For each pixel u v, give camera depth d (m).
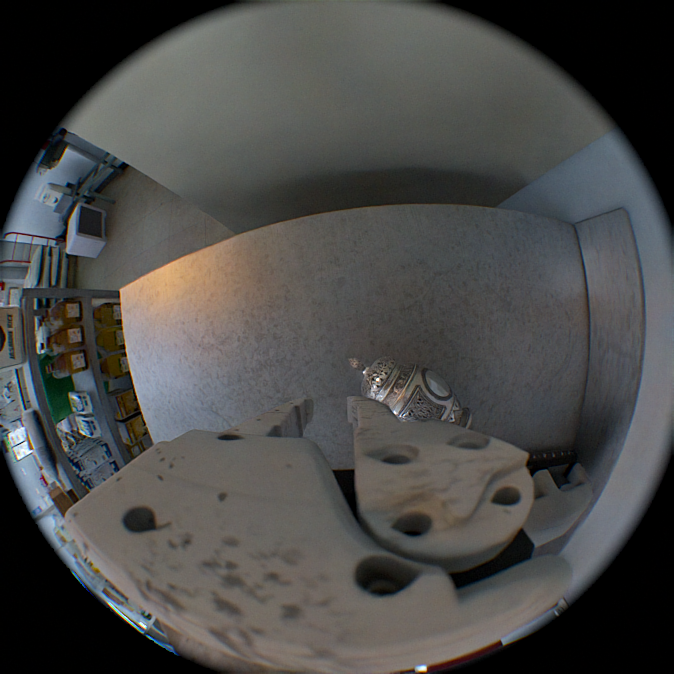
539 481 0.146
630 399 0.085
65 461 0.312
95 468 0.545
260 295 0.184
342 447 0.196
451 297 0.177
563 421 0.184
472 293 0.175
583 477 0.125
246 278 0.183
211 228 1.032
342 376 0.188
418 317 0.180
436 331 0.181
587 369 0.175
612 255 0.101
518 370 0.181
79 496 0.299
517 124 0.100
